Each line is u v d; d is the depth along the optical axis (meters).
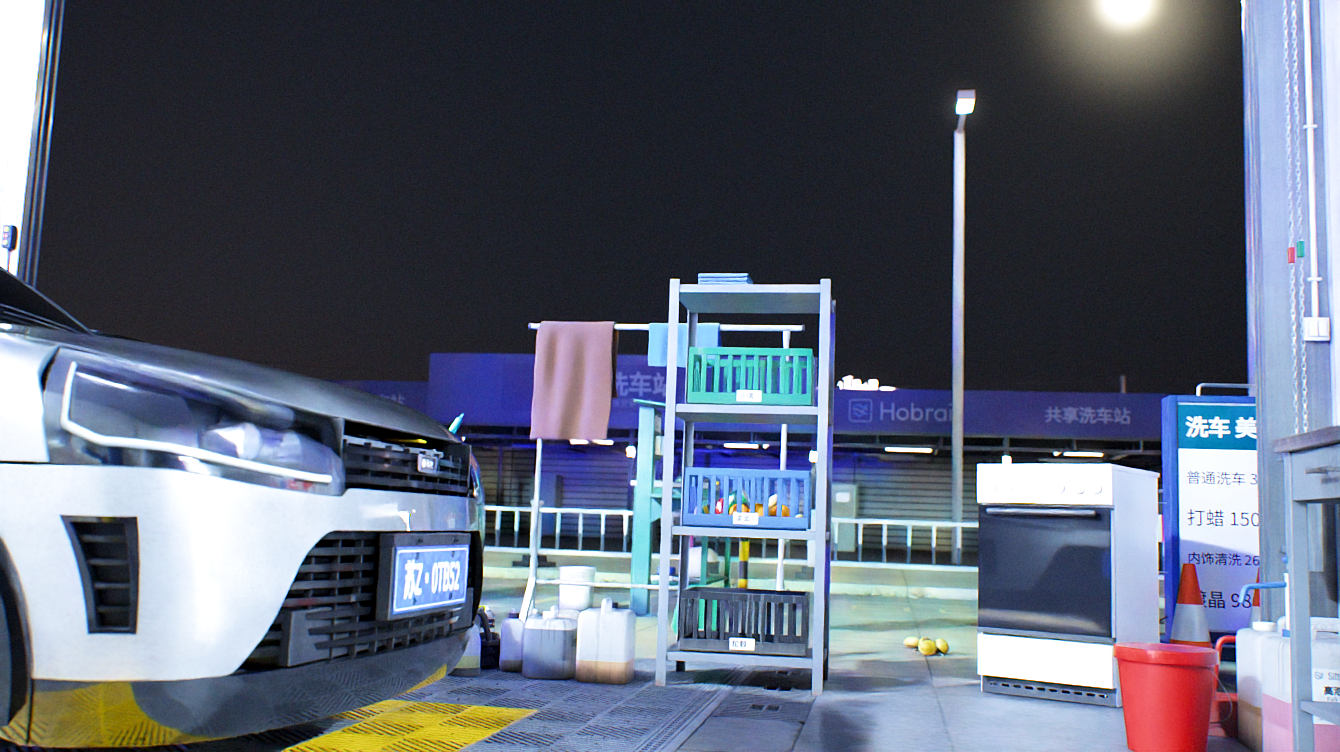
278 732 3.273
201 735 2.107
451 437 3.049
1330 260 4.664
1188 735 3.363
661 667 4.476
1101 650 4.324
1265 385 4.689
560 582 5.747
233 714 2.140
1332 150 4.658
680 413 4.654
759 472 4.547
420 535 2.646
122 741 2.039
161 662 2.032
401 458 2.659
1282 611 4.571
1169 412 5.391
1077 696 4.400
